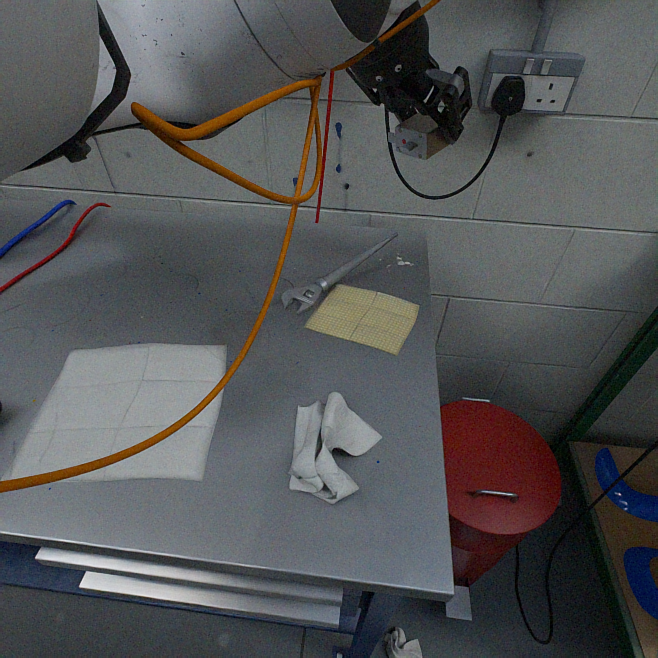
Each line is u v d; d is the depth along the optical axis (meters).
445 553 0.446
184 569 0.502
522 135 0.797
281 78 0.247
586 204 0.876
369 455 0.525
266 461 0.517
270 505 0.479
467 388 1.345
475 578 1.143
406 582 0.426
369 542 0.453
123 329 0.673
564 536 1.199
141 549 0.444
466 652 1.107
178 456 0.519
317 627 0.975
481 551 0.936
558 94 0.706
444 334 1.188
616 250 0.943
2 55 0.066
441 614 1.166
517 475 0.913
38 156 0.100
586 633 1.141
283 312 0.708
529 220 0.916
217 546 0.447
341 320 0.695
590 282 1.010
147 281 0.760
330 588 0.491
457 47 0.711
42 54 0.073
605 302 1.046
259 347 0.651
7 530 0.455
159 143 0.890
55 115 0.087
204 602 0.589
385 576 0.430
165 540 0.450
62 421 0.551
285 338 0.665
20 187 1.007
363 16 0.218
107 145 0.907
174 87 0.247
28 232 0.856
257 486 0.494
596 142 0.790
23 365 0.617
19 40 0.068
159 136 0.147
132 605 1.168
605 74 0.714
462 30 0.694
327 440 0.503
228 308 0.713
